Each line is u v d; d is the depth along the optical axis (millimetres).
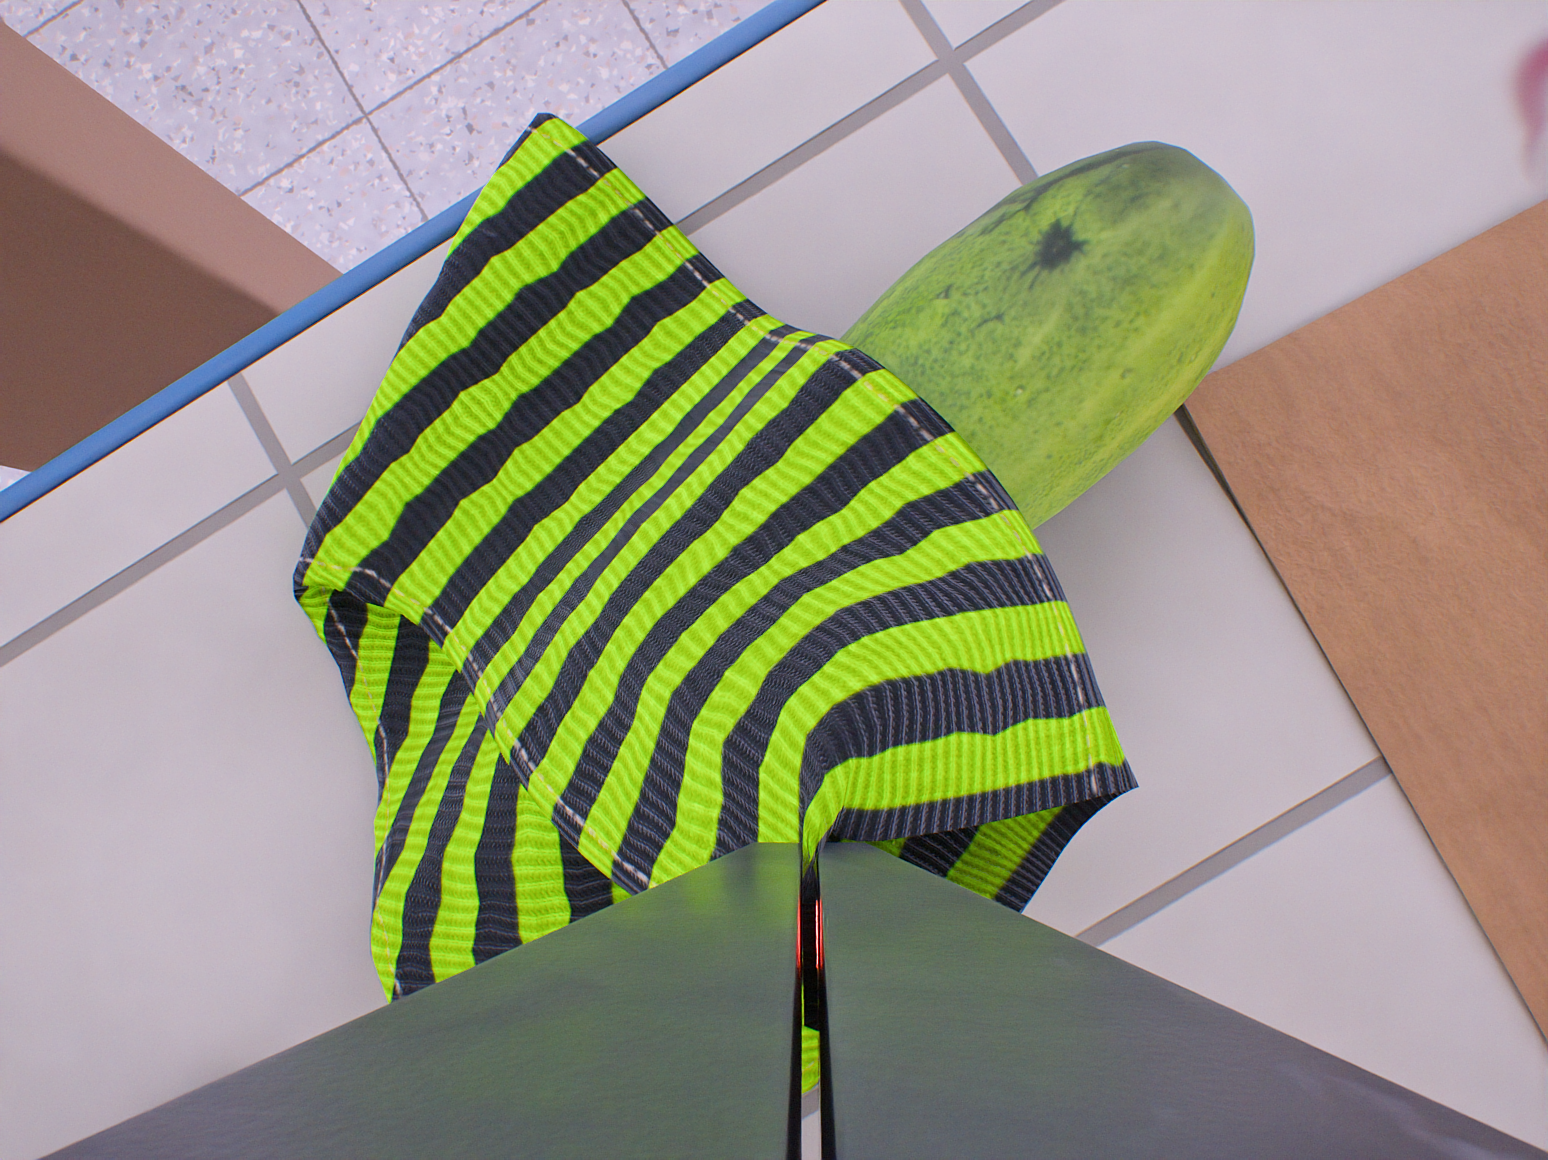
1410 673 196
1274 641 200
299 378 221
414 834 186
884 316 172
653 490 184
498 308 205
